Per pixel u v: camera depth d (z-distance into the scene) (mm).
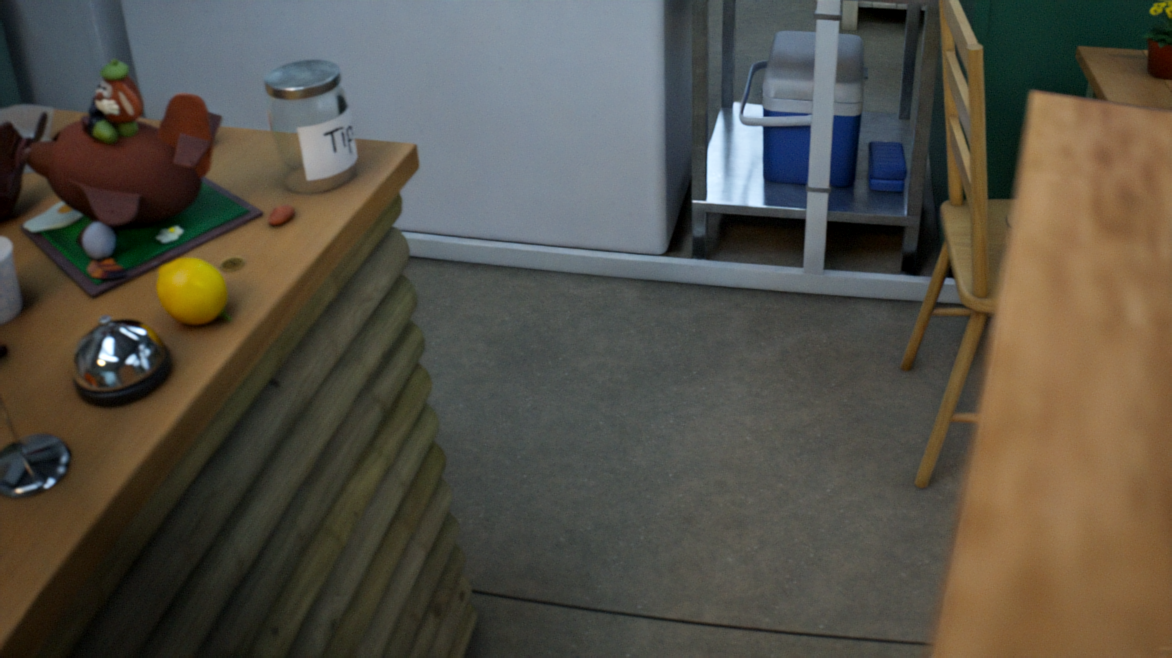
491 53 2284
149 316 813
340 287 1016
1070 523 170
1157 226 268
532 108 2328
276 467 896
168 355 750
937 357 2176
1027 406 200
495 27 2257
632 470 1835
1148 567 160
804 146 2466
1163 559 161
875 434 1944
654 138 2325
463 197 2449
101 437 667
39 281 844
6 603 508
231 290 859
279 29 2323
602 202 2408
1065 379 208
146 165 894
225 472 801
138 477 645
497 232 2478
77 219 934
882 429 1958
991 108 2194
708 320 2289
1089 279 244
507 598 1546
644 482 1807
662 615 1527
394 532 1172
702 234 2462
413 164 1144
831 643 1483
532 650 1448
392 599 1154
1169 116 338
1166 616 149
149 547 699
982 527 170
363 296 1072
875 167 2472
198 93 2423
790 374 2115
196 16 2336
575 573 1599
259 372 854
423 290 2356
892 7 4128
